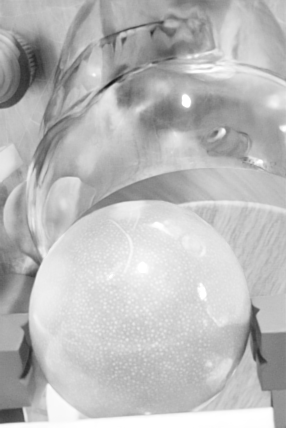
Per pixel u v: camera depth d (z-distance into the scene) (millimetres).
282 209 170
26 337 135
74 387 116
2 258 533
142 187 181
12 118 474
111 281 110
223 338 114
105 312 109
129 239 115
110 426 89
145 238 115
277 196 174
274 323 124
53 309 116
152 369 109
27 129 476
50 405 317
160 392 111
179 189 174
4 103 430
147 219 120
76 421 92
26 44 437
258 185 176
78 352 112
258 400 236
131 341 108
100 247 116
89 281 112
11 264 534
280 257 182
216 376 116
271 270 186
